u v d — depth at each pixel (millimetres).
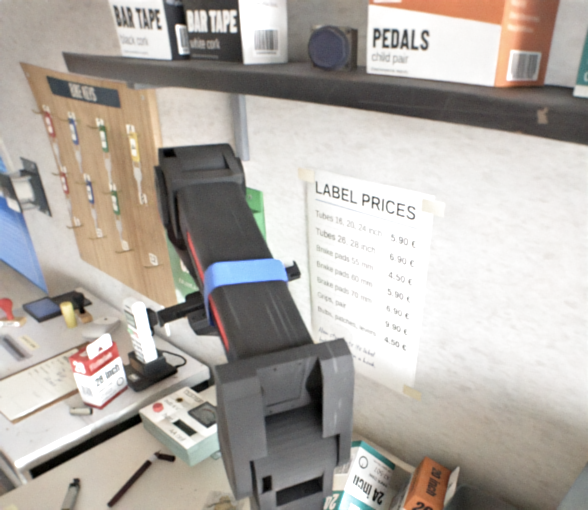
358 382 807
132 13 582
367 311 724
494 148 512
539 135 289
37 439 882
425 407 731
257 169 755
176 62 538
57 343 1154
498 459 681
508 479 684
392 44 393
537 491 660
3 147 1410
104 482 807
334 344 324
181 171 399
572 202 484
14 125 1292
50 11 944
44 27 983
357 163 631
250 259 361
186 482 817
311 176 686
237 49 512
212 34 529
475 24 344
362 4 536
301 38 606
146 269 1090
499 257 558
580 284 512
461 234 577
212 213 383
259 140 726
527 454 646
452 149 542
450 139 538
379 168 613
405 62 392
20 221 1718
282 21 525
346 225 682
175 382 1046
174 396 935
